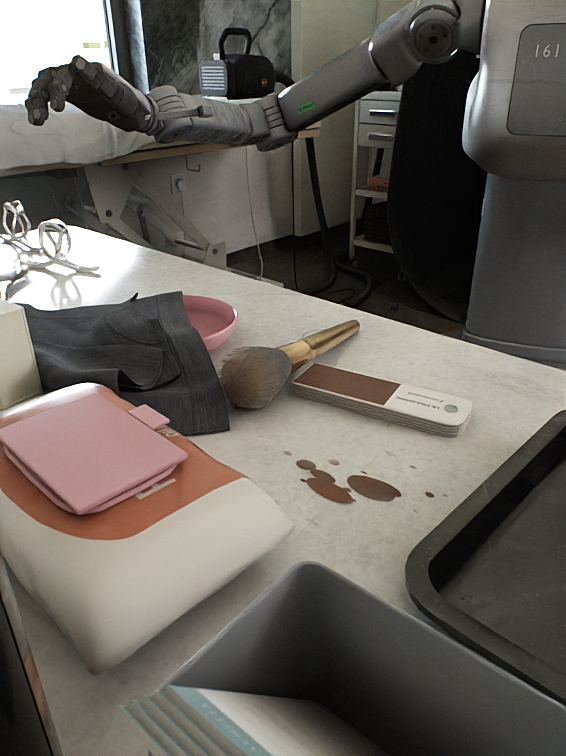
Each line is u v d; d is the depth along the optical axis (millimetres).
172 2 2485
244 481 290
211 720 143
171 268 736
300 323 579
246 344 538
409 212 2684
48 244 838
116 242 844
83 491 268
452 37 1154
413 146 2538
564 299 1465
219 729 141
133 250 808
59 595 238
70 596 234
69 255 789
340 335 521
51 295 655
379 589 288
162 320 517
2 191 2222
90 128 1691
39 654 258
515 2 1055
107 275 714
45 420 322
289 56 3059
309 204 3437
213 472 295
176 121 1110
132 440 304
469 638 234
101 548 248
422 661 185
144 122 1052
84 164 1883
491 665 168
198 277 705
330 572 199
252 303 628
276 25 2934
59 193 2196
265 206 3280
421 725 198
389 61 1241
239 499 279
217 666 180
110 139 1725
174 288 672
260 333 559
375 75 1276
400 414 414
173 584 248
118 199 2076
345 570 299
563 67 1063
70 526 261
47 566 246
